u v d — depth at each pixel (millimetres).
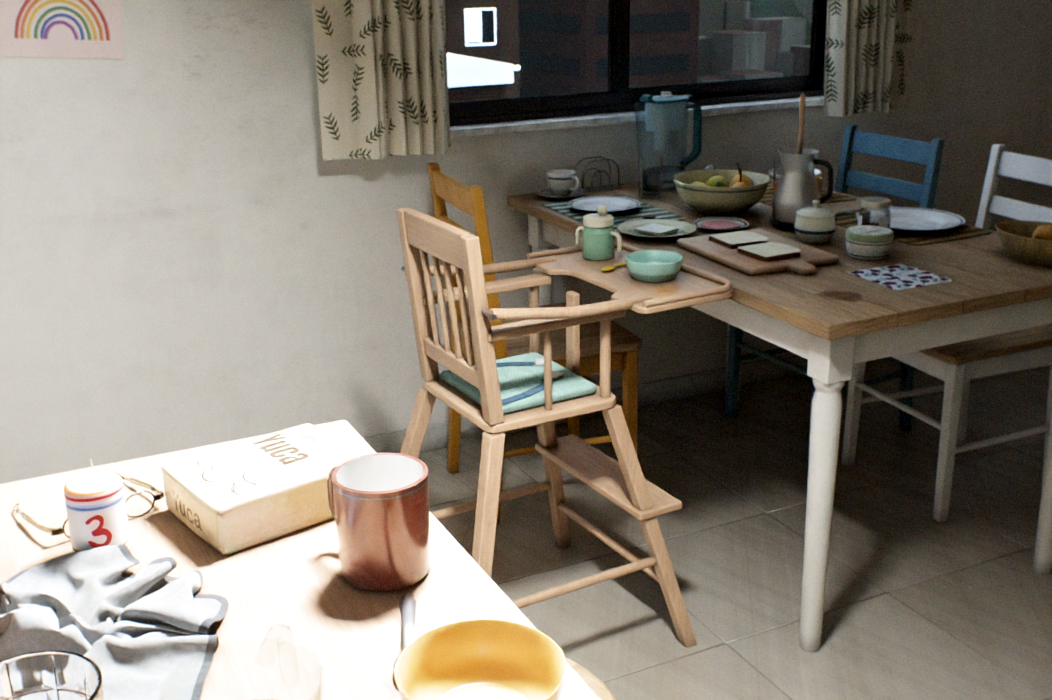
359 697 851
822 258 2562
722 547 2908
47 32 2739
